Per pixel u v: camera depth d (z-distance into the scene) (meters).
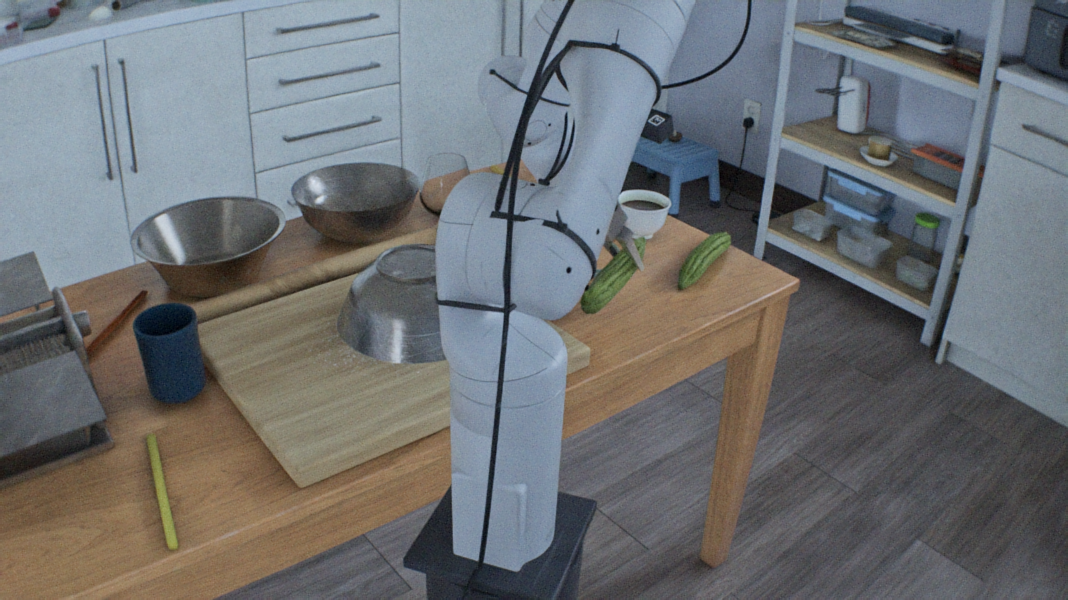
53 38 1.852
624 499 1.766
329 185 1.450
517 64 0.886
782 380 2.154
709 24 3.098
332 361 1.024
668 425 1.988
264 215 1.301
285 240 1.372
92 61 1.960
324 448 0.882
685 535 1.672
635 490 1.791
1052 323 1.877
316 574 1.553
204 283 1.173
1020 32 2.120
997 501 1.721
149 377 0.951
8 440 0.714
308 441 0.891
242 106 2.294
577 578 0.770
